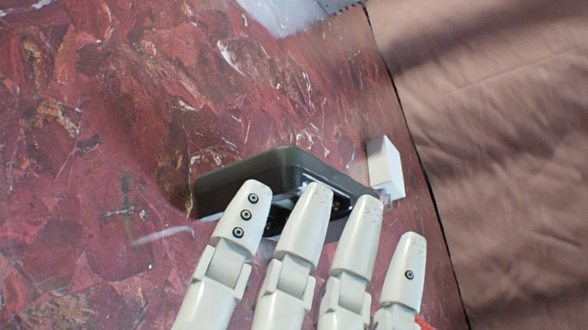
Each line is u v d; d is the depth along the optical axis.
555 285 0.704
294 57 0.432
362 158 0.514
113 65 0.223
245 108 0.326
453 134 0.749
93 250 0.181
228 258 0.124
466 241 0.774
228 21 0.342
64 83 0.191
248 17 0.373
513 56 0.687
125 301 0.188
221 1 0.341
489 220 0.755
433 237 0.708
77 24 0.206
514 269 0.736
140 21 0.251
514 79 0.684
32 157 0.167
